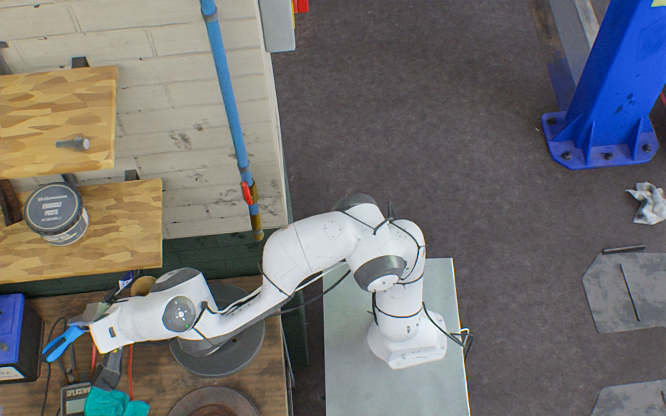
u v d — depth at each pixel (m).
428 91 3.604
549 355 2.991
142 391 2.067
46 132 1.299
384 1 3.876
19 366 1.980
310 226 1.577
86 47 1.380
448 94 3.593
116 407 2.017
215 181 1.798
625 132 3.340
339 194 3.355
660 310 3.061
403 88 3.617
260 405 2.040
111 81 1.347
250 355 2.064
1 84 1.350
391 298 1.862
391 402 2.173
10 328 1.969
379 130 3.508
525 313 3.075
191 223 1.953
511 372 2.963
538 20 3.779
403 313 1.876
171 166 1.727
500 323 3.058
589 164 3.373
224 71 1.381
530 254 3.196
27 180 1.717
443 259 2.377
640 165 3.384
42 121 1.310
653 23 2.751
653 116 3.505
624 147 3.409
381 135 3.495
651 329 3.030
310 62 3.704
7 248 1.615
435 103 3.571
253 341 2.082
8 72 1.388
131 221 1.638
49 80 1.352
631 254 3.179
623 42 2.825
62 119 1.311
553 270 3.159
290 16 1.532
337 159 3.441
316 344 3.037
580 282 3.131
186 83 1.491
